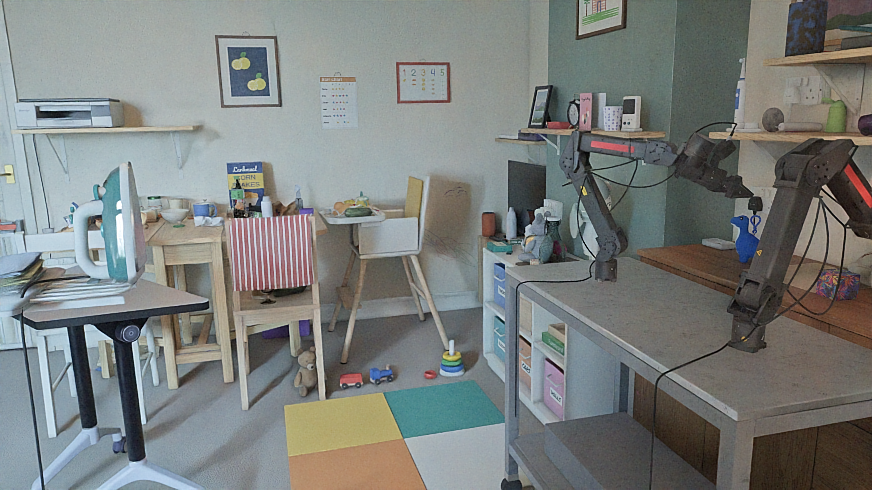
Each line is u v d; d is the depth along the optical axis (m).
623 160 2.509
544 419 2.564
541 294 1.730
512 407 2.057
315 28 3.635
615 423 1.965
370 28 3.717
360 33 3.708
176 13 3.427
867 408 1.083
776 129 1.944
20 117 3.031
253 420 2.715
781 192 1.250
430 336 3.703
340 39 3.684
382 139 3.863
